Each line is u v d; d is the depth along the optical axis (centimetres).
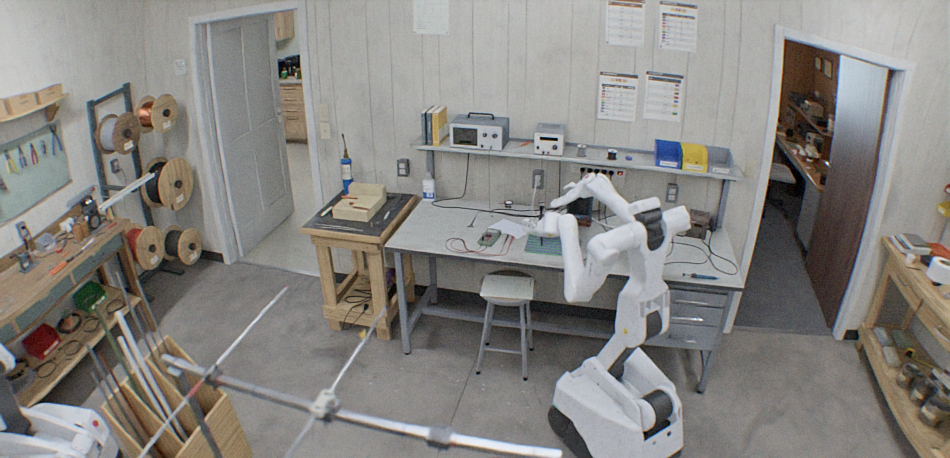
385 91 331.2
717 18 260.0
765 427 261.4
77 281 264.7
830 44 240.7
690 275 262.4
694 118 290.1
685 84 282.9
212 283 406.6
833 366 296.8
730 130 286.7
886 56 229.1
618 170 313.2
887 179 261.5
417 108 331.2
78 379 285.6
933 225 262.2
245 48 404.5
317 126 354.2
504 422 284.6
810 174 415.1
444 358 333.3
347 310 341.3
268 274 420.0
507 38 298.1
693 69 277.7
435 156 342.8
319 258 333.1
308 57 331.8
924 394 219.2
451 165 342.8
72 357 263.2
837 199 345.1
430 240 301.4
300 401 145.6
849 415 252.8
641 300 222.1
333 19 317.2
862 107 289.4
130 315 360.8
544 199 337.2
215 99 379.9
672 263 275.8
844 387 276.1
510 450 130.8
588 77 296.6
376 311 340.2
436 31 306.0
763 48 258.9
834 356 305.8
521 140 319.2
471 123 302.0
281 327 359.0
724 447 253.8
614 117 302.6
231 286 403.4
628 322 228.0
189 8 335.8
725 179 296.1
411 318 341.0
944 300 207.6
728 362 316.9
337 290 363.4
